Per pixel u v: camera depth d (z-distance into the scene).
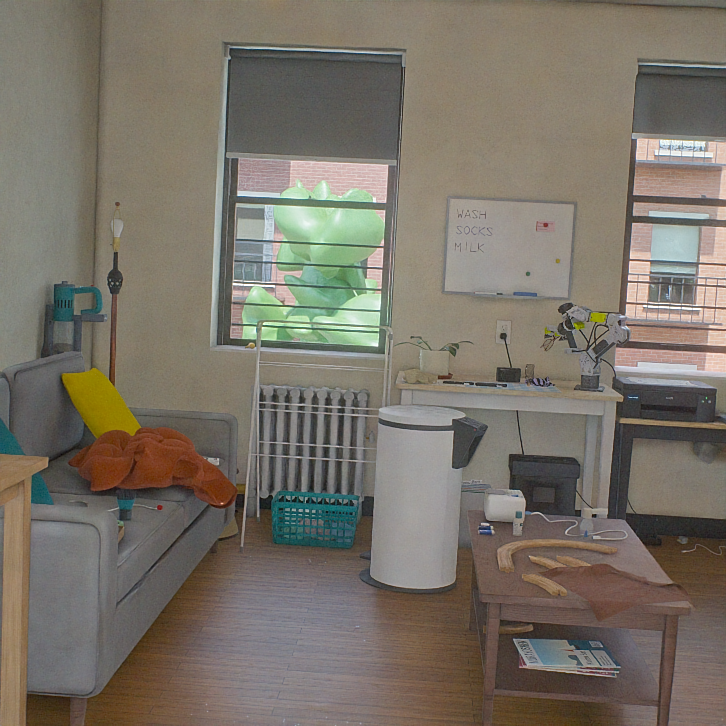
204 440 4.585
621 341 4.909
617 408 5.139
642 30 5.246
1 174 4.265
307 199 5.605
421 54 5.322
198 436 4.585
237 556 4.676
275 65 5.493
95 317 4.844
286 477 5.551
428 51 5.319
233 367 5.518
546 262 5.366
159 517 3.483
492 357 5.430
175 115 5.425
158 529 3.387
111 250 5.505
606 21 5.253
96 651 2.797
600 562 3.275
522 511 3.700
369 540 5.058
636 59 5.259
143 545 3.200
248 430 5.542
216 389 5.534
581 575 3.115
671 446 5.412
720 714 3.246
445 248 5.387
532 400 4.894
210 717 3.043
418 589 4.282
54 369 4.136
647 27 5.243
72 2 4.965
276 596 4.155
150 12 5.388
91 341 5.546
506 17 5.281
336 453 5.346
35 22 4.527
